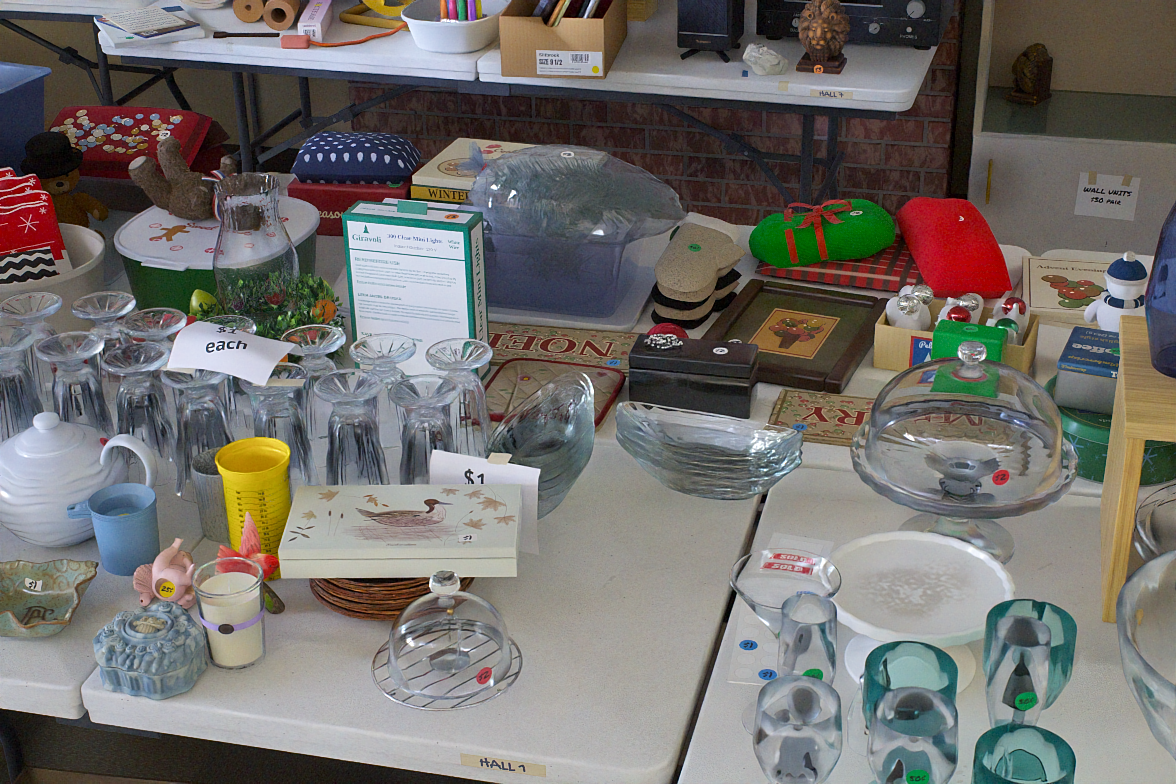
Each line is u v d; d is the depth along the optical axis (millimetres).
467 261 2278
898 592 1742
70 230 2609
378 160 2797
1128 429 1735
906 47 3748
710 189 4602
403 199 2798
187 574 1897
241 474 1883
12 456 1983
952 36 4271
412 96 4686
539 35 3559
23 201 2593
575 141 4633
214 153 2966
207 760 2838
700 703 2714
